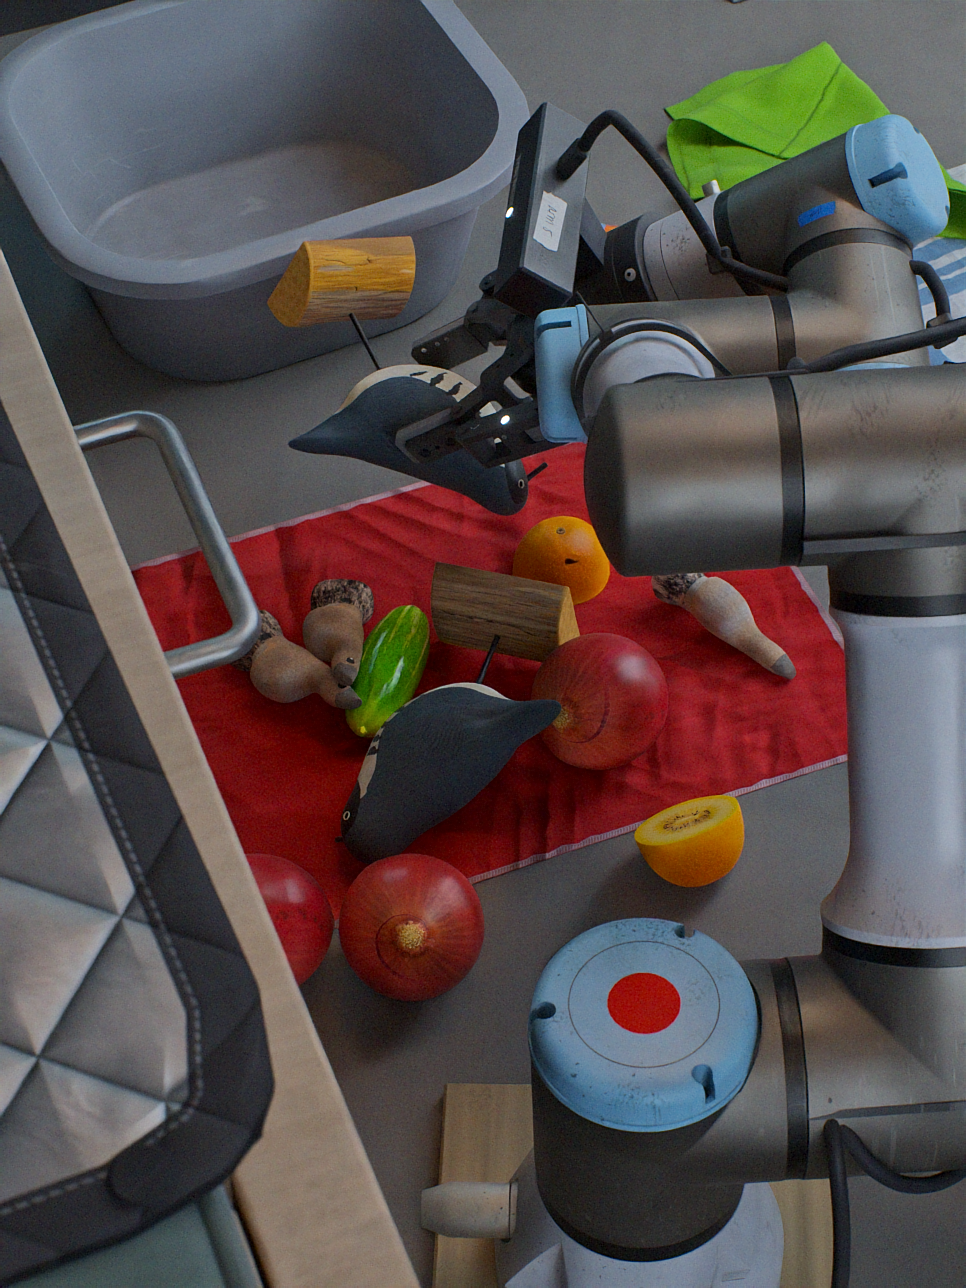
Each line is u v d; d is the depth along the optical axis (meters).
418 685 1.438
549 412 1.222
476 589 1.406
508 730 1.340
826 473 1.005
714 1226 1.112
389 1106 1.271
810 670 1.441
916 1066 1.044
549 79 1.792
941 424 1.007
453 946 1.261
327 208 1.704
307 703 1.436
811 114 1.740
